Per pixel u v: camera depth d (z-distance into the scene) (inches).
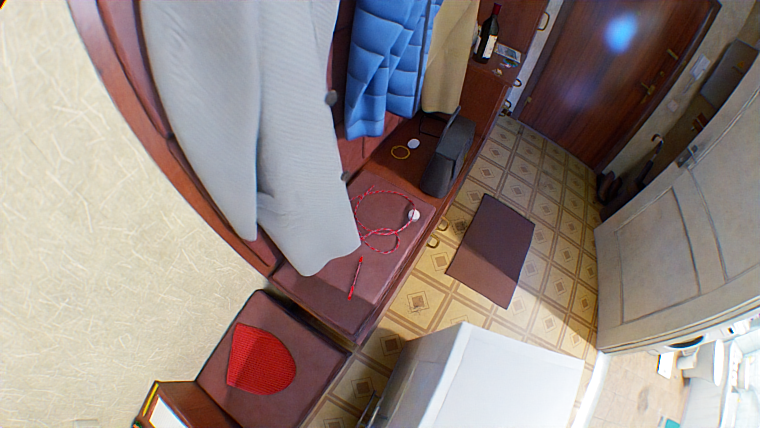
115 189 8.11
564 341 45.87
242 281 25.96
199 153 9.86
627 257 44.24
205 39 5.66
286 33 7.76
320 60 10.26
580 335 46.57
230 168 11.48
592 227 61.83
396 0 12.27
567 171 71.41
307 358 26.02
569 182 69.04
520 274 52.86
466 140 33.34
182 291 16.98
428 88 34.57
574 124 66.85
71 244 5.61
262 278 30.01
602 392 39.20
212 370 23.03
